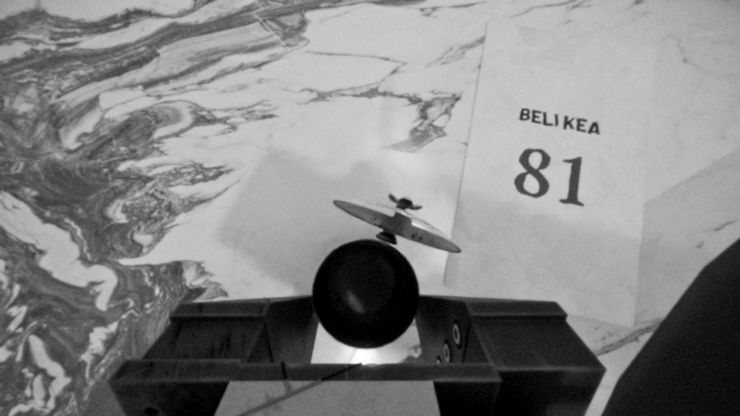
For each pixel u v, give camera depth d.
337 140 0.225
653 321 0.203
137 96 0.232
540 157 0.220
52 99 0.232
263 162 0.223
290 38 0.237
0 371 0.204
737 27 0.234
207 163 0.223
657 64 0.230
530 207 0.214
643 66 0.228
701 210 0.214
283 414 0.051
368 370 0.059
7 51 0.238
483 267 0.208
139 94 0.232
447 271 0.208
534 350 0.067
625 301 0.203
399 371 0.058
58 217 0.218
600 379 0.064
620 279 0.205
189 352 0.067
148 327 0.207
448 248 0.125
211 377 0.058
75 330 0.207
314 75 0.232
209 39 0.238
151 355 0.067
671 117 0.224
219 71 0.234
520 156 0.220
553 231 0.212
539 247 0.210
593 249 0.209
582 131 0.222
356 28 0.238
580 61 0.230
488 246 0.210
